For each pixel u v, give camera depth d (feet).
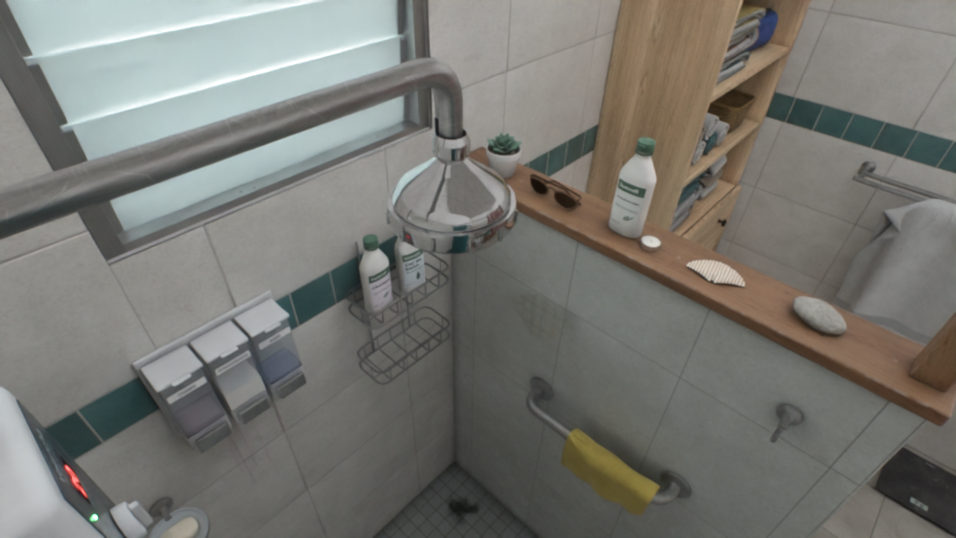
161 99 2.653
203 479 3.906
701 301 3.160
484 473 6.850
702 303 3.162
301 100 0.954
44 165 2.295
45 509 1.513
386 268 3.916
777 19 6.036
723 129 6.149
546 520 6.233
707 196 7.244
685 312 3.363
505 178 4.093
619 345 3.933
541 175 4.145
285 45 2.985
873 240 6.347
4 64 2.078
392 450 5.894
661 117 5.349
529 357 4.842
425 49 3.631
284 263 3.527
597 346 4.111
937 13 5.391
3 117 2.120
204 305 3.220
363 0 3.197
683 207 6.488
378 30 3.398
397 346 4.999
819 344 2.833
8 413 1.741
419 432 6.186
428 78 1.130
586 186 6.443
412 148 3.918
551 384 4.803
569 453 4.534
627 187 3.330
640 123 5.542
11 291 2.424
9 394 1.844
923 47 5.586
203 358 3.109
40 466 1.626
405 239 1.360
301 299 3.795
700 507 4.173
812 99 6.511
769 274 7.982
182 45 2.589
